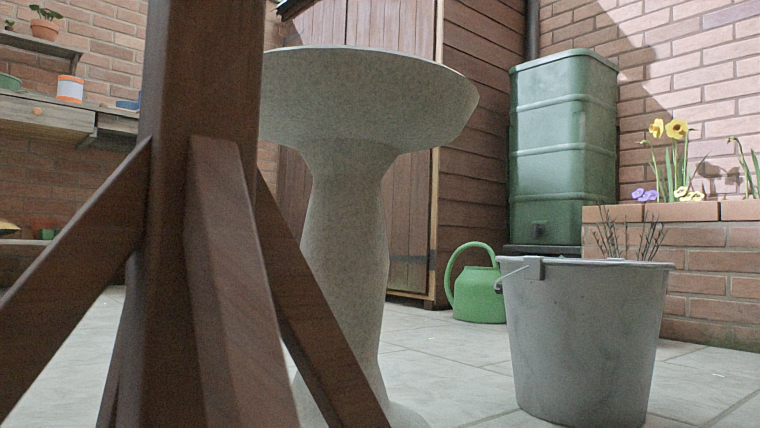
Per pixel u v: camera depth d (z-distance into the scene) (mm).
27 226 2411
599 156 1982
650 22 2097
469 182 2206
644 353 734
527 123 2088
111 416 277
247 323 167
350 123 553
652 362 755
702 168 1903
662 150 2022
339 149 592
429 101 537
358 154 597
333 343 260
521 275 785
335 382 260
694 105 1942
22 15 2421
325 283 585
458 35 2191
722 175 1849
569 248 1895
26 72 2426
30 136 2272
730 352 1381
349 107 523
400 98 519
